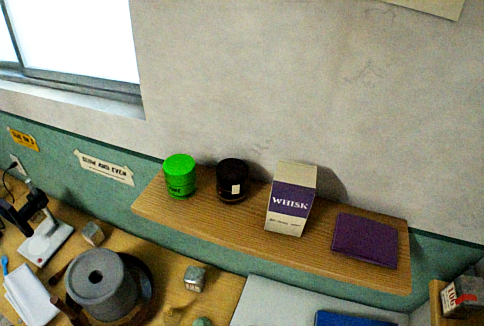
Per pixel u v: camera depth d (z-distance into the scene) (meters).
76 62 0.699
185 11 0.435
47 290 0.840
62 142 0.839
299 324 0.785
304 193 0.436
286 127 0.517
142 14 0.462
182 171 0.533
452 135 0.404
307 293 0.868
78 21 0.608
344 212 0.547
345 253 0.476
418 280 0.668
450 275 0.613
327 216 0.555
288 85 0.462
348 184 0.550
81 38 0.640
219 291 0.913
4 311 0.746
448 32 0.316
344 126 0.473
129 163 0.766
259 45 0.434
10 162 1.171
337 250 0.481
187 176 0.536
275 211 0.480
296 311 0.819
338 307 0.827
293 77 0.450
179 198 0.569
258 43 0.433
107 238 1.044
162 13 0.450
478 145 0.394
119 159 0.772
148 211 0.544
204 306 0.867
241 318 0.797
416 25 0.329
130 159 0.752
